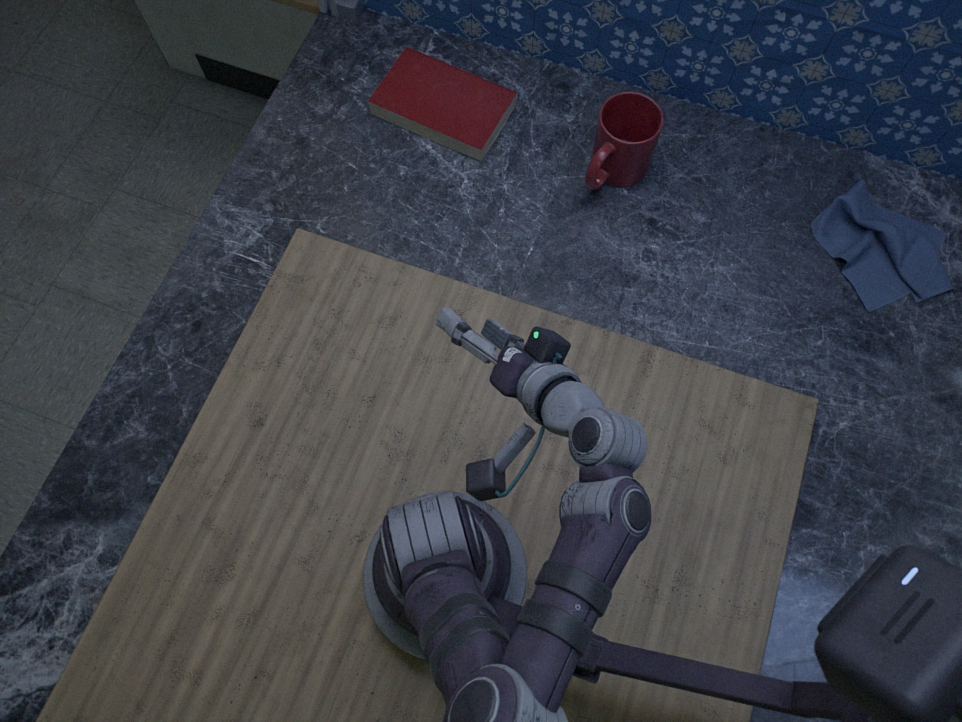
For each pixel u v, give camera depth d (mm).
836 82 1002
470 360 951
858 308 1000
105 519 894
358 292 985
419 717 802
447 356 953
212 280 1010
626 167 1023
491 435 915
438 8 1130
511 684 436
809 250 1032
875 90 992
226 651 825
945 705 404
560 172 1076
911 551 458
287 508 882
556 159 1084
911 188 1069
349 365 948
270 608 842
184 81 2226
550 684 445
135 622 835
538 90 1128
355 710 804
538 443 571
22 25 2300
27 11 2321
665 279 1014
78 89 2213
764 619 840
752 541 871
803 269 1021
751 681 686
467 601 519
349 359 950
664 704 808
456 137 1065
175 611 840
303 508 882
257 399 931
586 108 1117
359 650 826
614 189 1066
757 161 1084
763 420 924
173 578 853
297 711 804
